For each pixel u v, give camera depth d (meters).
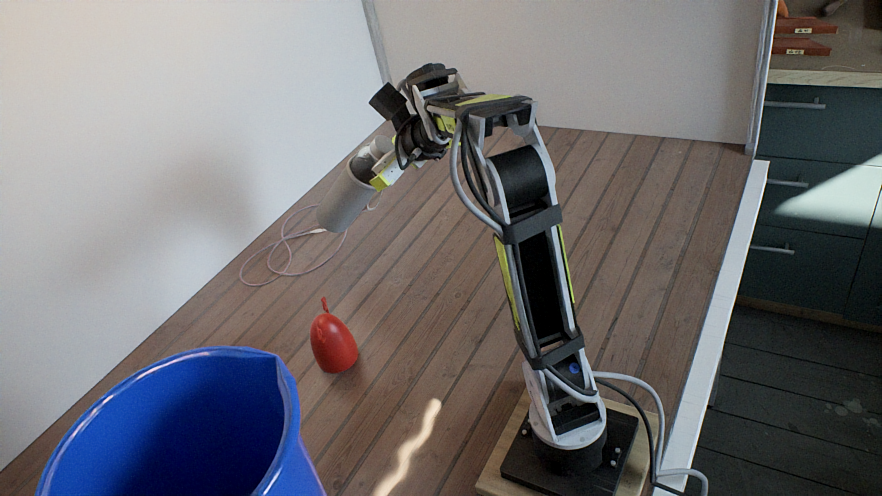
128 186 1.100
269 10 1.306
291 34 1.371
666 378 0.901
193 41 1.162
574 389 0.708
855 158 1.547
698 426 0.837
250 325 1.160
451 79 1.591
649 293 1.038
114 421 0.711
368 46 1.608
